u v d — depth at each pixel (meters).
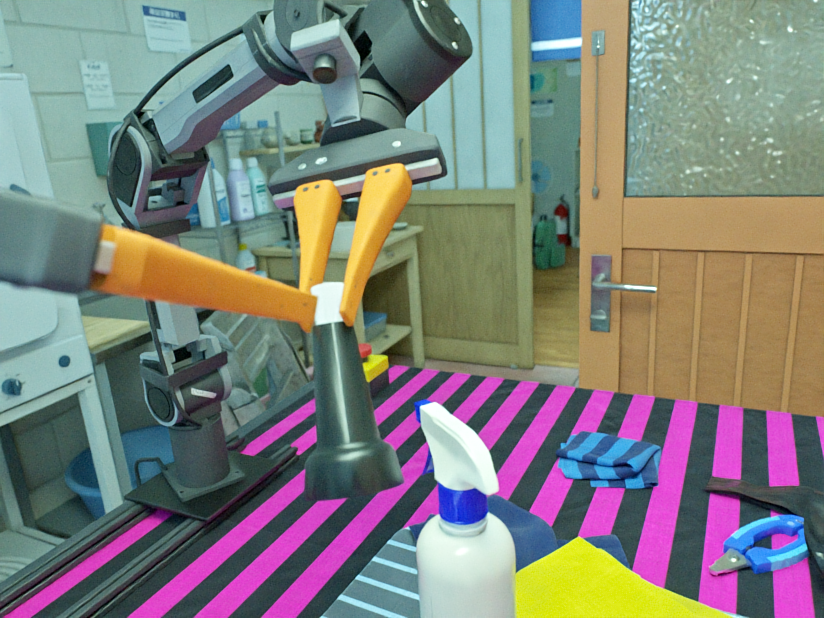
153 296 0.242
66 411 2.166
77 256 0.211
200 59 2.581
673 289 1.291
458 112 3.055
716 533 0.702
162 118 0.647
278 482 0.861
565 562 0.645
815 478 0.789
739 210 1.190
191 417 0.778
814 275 1.170
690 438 0.901
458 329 3.389
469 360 3.403
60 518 2.062
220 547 0.736
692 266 1.262
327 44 0.431
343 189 0.463
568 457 0.852
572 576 0.625
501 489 0.810
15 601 0.660
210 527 0.766
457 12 2.923
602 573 0.634
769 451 0.855
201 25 2.573
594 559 0.649
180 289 0.253
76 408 2.196
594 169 1.287
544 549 0.665
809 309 1.189
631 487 0.792
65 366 1.481
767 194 1.169
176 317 0.754
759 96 1.133
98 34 2.174
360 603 0.632
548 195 6.276
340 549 0.718
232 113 0.639
